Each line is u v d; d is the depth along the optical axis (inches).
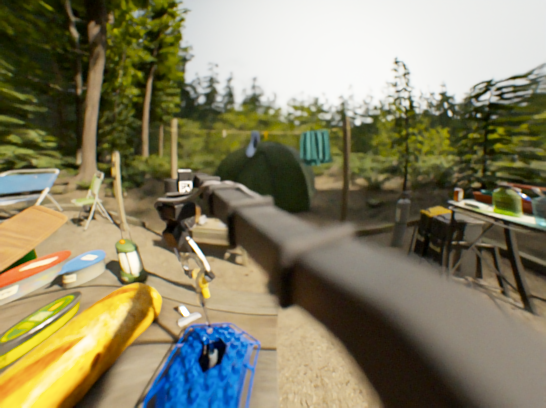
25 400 12.46
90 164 220.18
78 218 102.90
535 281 63.49
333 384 32.41
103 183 226.50
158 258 84.31
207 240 116.53
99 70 224.37
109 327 14.41
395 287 2.67
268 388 12.63
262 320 19.87
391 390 2.27
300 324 46.93
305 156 101.76
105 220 115.18
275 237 6.12
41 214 25.55
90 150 221.21
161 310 18.97
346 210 100.39
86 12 216.80
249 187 180.10
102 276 23.61
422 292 2.46
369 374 2.50
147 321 16.30
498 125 128.56
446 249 56.38
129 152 211.77
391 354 2.19
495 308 2.40
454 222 55.68
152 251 89.84
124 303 15.92
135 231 111.28
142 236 106.40
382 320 2.28
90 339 13.82
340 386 32.31
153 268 73.23
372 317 2.43
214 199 13.55
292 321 48.87
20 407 12.36
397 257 3.77
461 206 47.85
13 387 12.79
